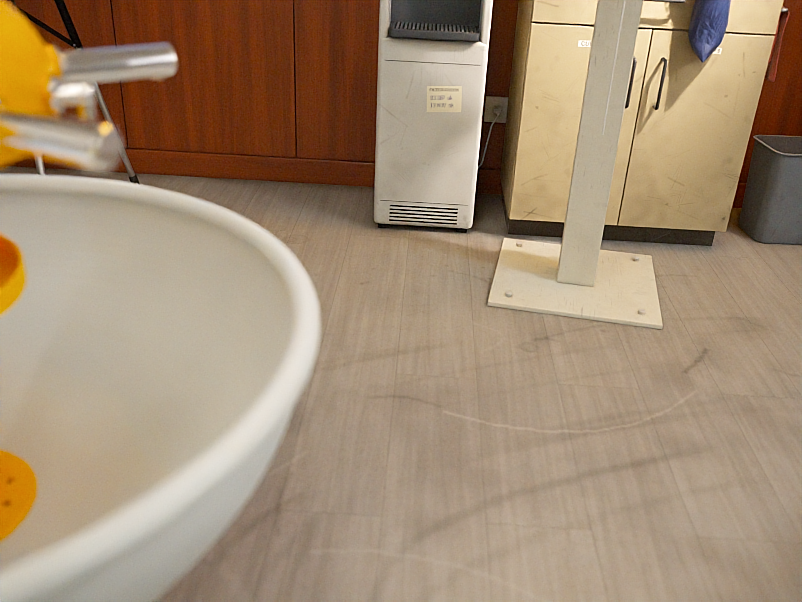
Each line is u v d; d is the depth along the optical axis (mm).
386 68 2266
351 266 2255
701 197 2370
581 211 2091
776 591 1263
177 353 1158
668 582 1269
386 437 1568
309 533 1329
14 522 929
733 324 2050
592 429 1622
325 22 2605
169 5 2601
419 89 2289
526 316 2038
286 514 1366
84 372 1178
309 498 1404
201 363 1126
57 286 1242
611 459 1539
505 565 1286
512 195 2393
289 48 2647
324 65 2668
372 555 1292
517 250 2376
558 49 2192
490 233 2516
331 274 2204
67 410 1127
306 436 1560
